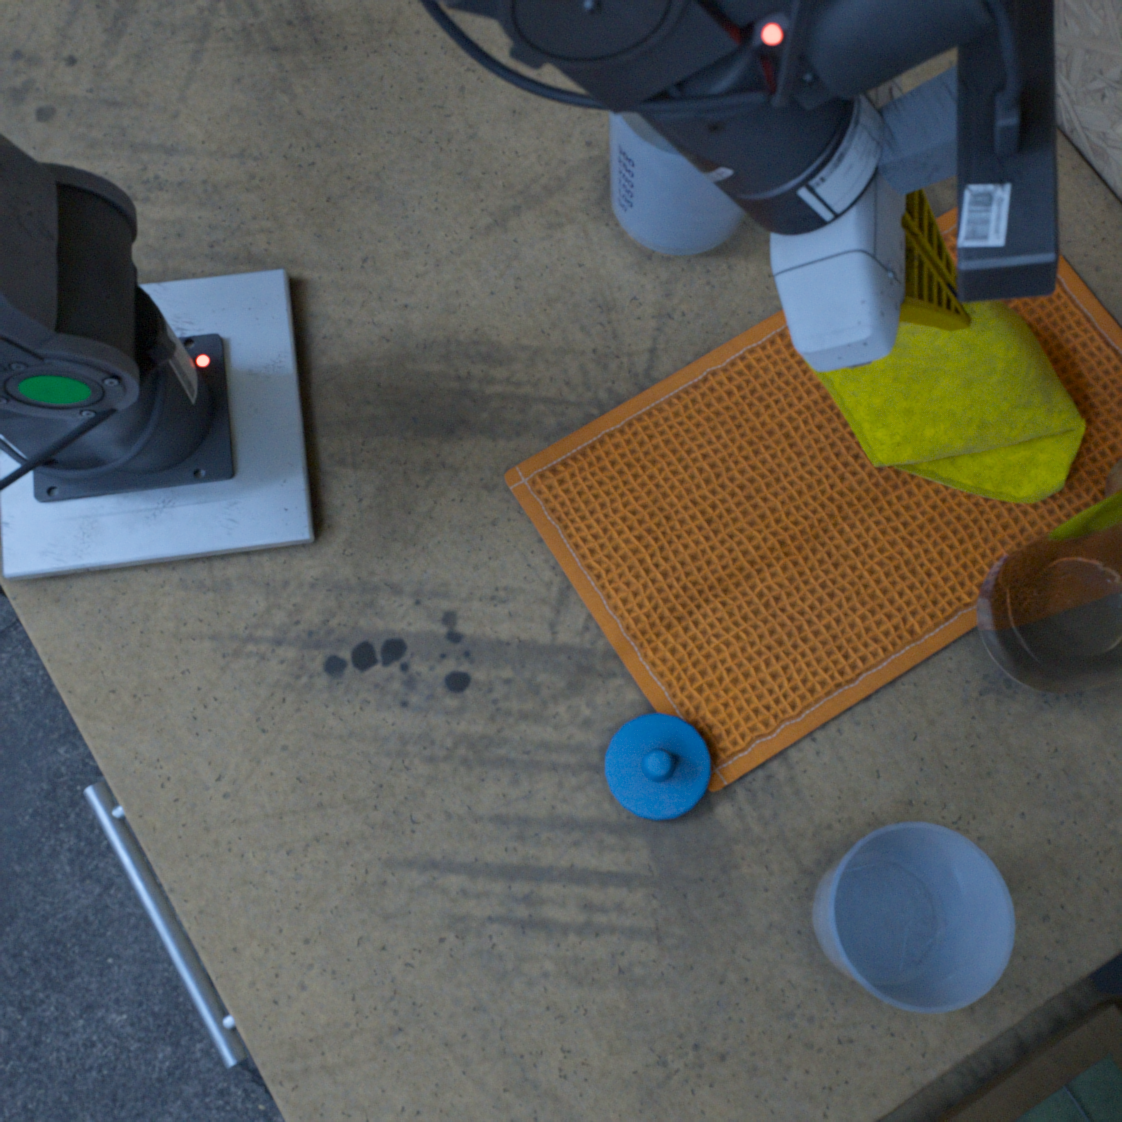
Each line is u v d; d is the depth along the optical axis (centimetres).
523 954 57.9
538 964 57.8
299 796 59.7
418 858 59.0
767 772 60.2
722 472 63.9
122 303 51.0
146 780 59.9
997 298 42.4
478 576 62.6
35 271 47.5
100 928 144.8
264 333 64.9
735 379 65.2
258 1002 57.3
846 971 57.8
